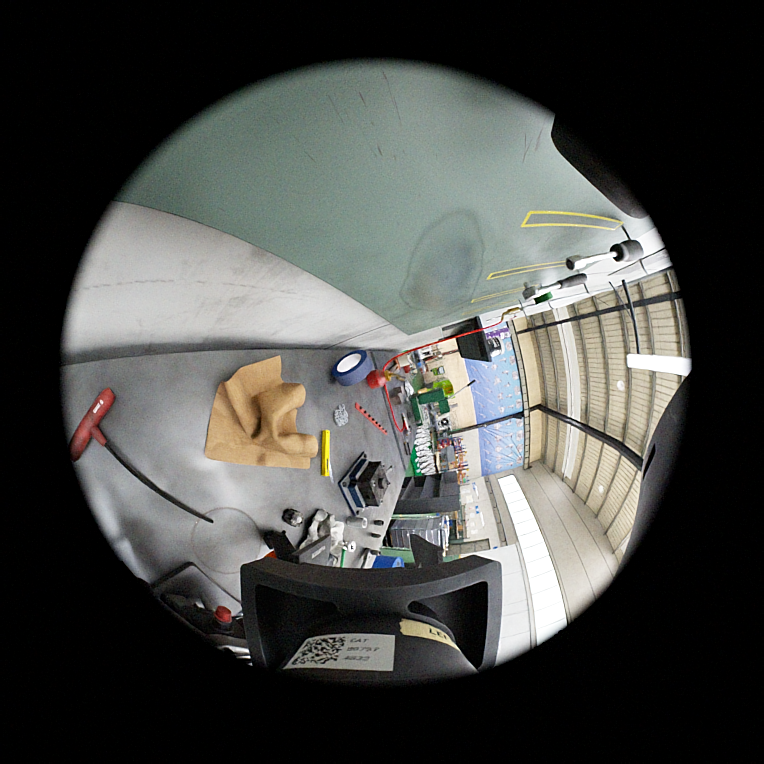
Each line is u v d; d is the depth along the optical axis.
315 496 0.300
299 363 0.385
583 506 3.156
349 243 0.114
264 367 0.266
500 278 0.247
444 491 2.288
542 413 9.340
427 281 0.225
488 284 0.274
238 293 0.138
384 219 0.095
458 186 0.063
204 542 0.078
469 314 0.567
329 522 0.266
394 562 0.824
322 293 0.216
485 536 6.022
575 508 3.534
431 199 0.077
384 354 1.085
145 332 0.080
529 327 9.224
